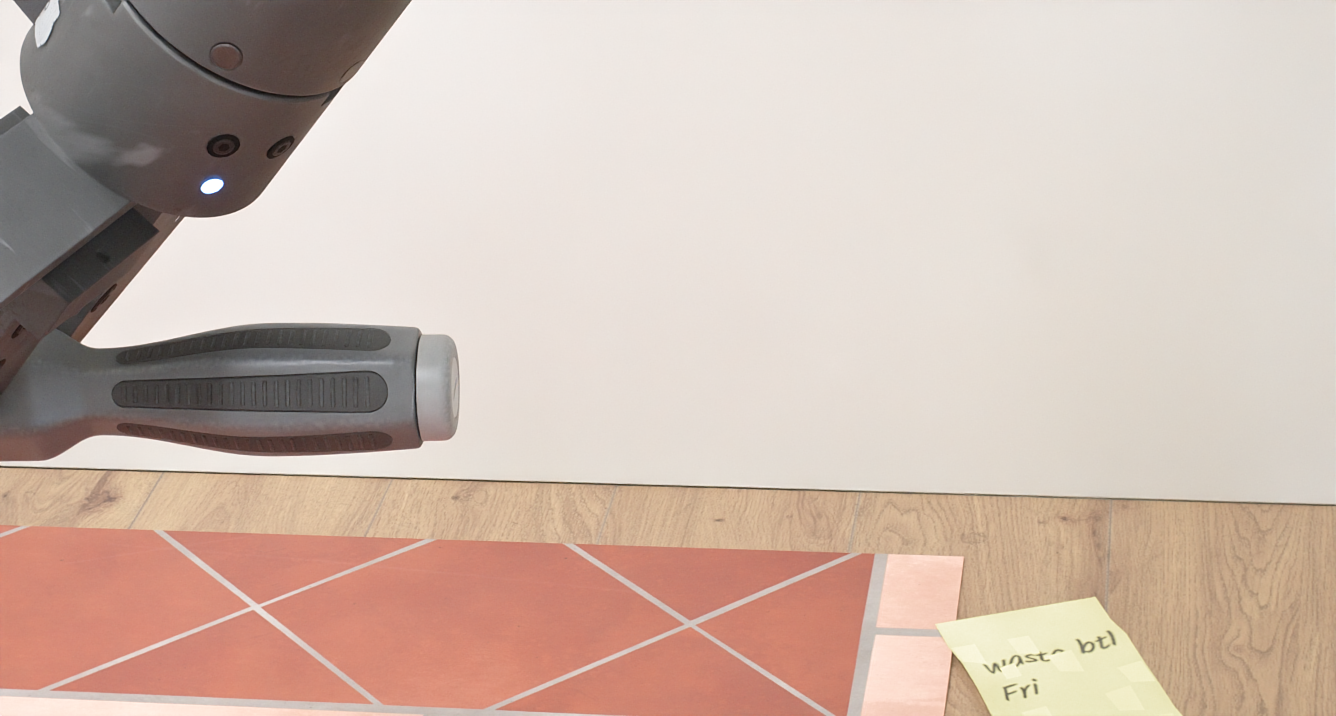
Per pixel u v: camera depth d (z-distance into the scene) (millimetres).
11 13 1032
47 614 1004
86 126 613
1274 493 1017
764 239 1015
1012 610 970
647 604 985
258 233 1048
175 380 674
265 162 623
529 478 1065
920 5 974
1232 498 1020
